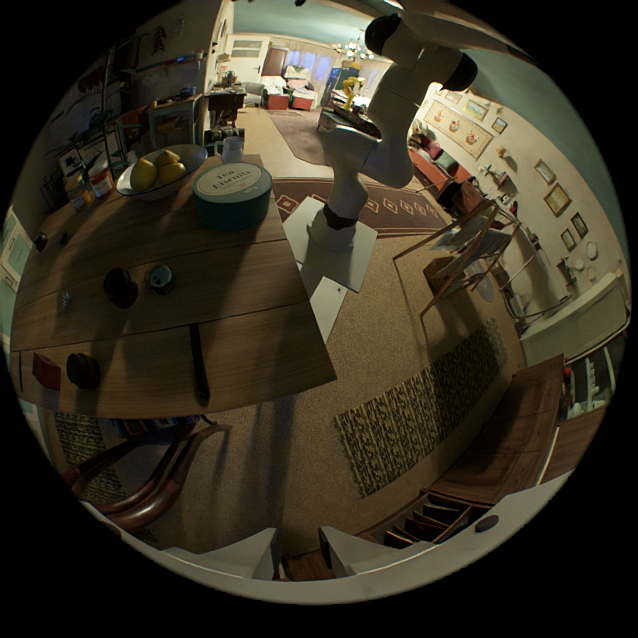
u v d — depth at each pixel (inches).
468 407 42.65
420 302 56.70
